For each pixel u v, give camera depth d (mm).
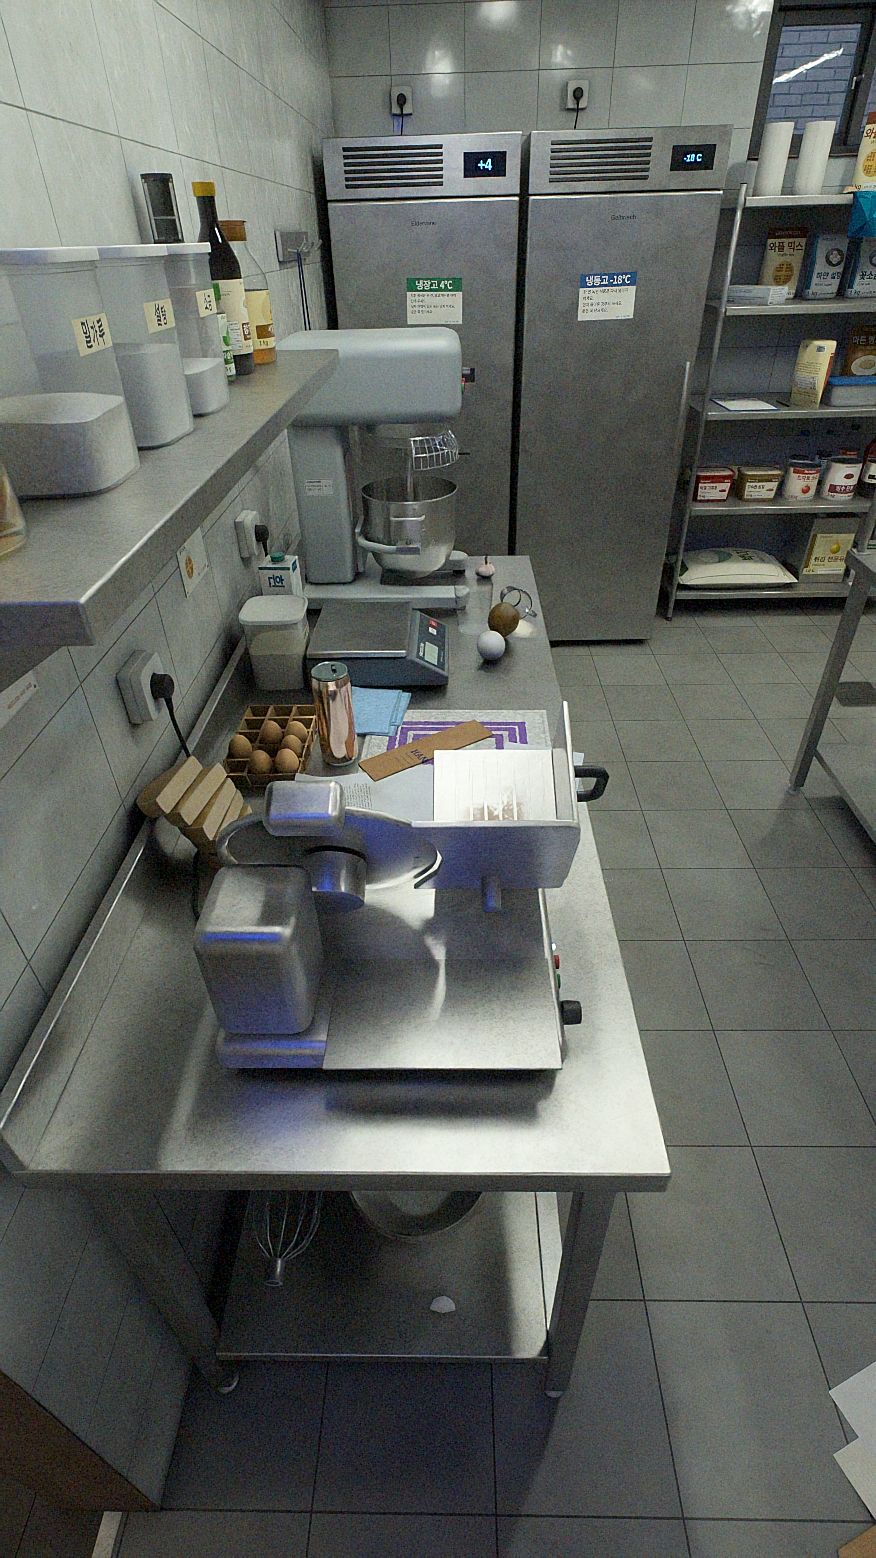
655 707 3185
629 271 2741
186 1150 794
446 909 984
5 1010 810
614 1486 1213
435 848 869
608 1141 791
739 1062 1823
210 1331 1192
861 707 3145
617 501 3234
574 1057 872
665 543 3341
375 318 2842
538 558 3391
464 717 1485
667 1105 1738
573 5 2871
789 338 3520
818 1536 1161
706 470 3600
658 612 3973
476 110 3057
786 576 3780
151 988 967
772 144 2887
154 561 540
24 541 525
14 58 843
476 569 2081
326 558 1904
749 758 2863
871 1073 1791
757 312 3063
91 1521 1194
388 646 1540
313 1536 1174
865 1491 1198
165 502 596
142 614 1171
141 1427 1140
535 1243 1327
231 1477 1233
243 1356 1209
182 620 1340
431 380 1630
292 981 770
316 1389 1324
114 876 1068
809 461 3610
